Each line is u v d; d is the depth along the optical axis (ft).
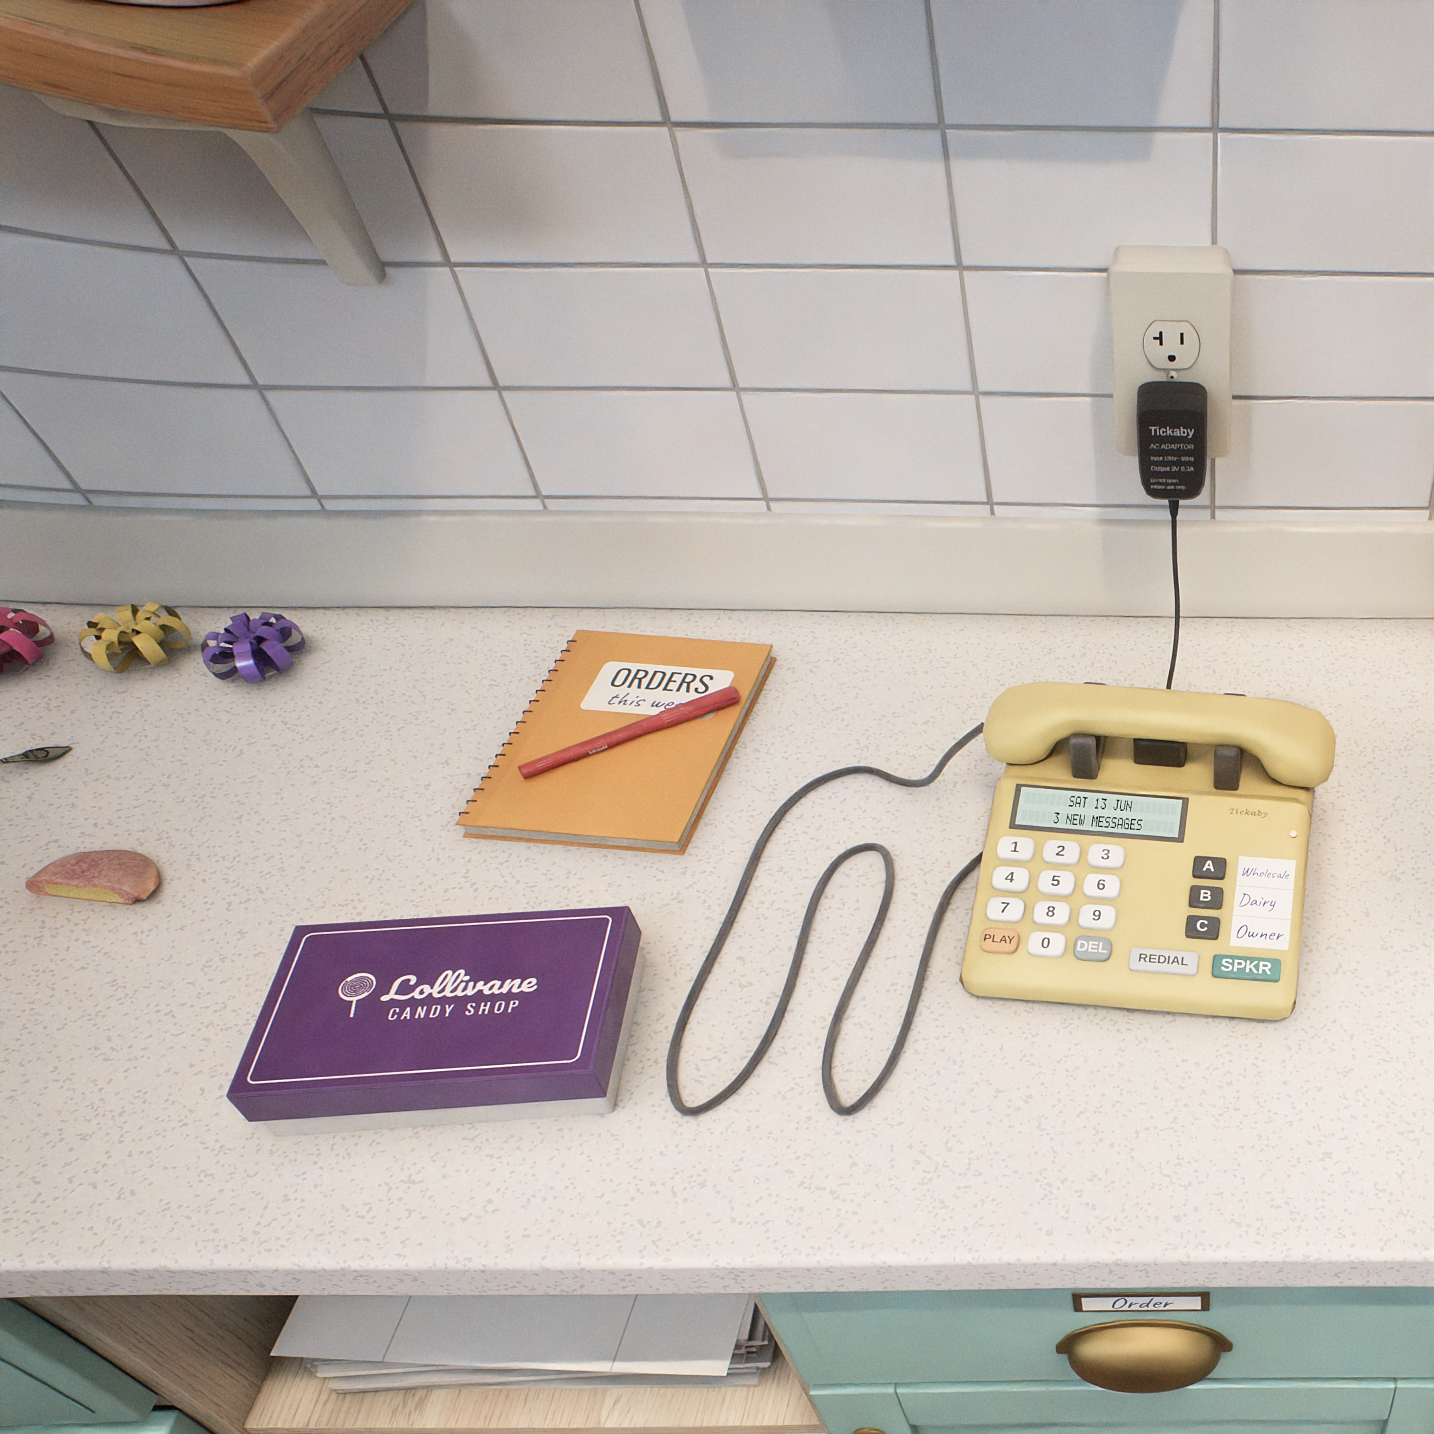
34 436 3.087
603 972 2.519
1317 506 3.257
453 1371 3.137
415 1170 2.415
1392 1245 2.364
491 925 2.582
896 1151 2.459
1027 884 2.687
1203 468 2.927
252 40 2.078
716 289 2.855
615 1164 2.432
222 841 2.893
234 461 3.121
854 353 2.964
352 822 2.935
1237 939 2.649
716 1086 2.538
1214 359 2.869
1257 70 2.567
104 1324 2.734
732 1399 3.196
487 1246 2.328
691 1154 2.447
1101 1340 2.625
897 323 2.916
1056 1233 2.363
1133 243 2.801
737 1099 2.522
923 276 2.844
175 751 3.060
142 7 2.096
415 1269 2.313
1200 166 2.693
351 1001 2.465
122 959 2.691
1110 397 3.053
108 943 2.715
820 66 2.547
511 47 2.516
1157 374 2.891
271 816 2.941
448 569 3.311
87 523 3.202
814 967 2.719
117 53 2.013
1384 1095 2.558
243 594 3.350
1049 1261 2.341
